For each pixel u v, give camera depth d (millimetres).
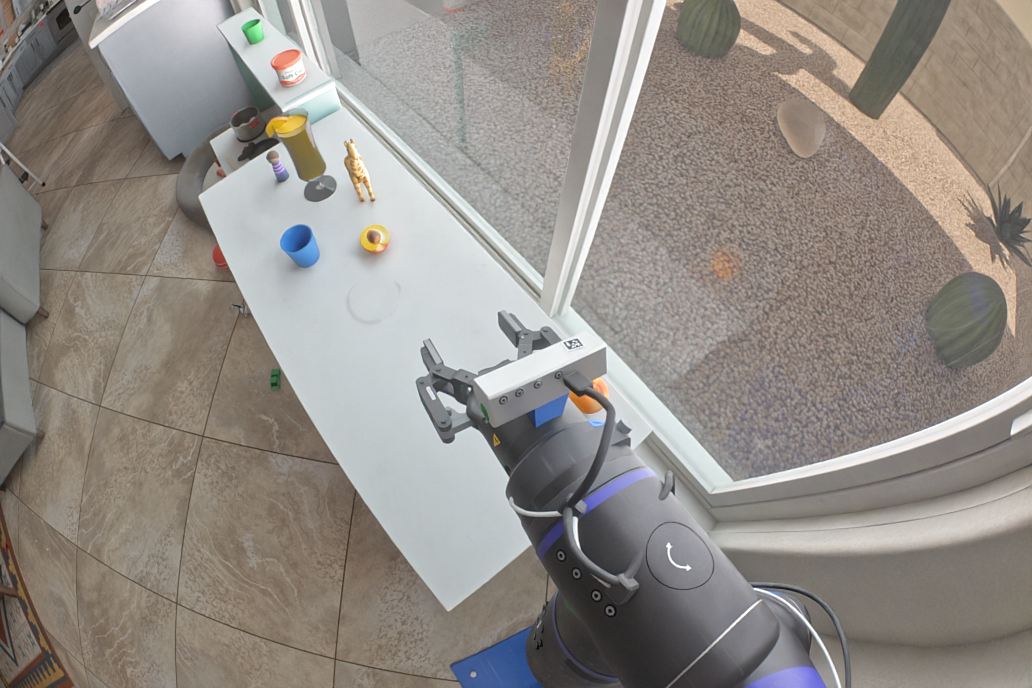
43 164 1943
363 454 519
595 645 218
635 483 248
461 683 988
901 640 320
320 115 792
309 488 1224
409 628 1064
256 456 1254
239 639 993
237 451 1256
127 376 1336
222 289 1510
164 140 1590
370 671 997
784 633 254
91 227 1653
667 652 177
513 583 1134
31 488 1067
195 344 1409
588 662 235
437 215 679
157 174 1794
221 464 1233
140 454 1216
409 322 598
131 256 1574
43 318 1419
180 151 1699
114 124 2034
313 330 588
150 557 1065
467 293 620
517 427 304
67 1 1098
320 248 648
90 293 1487
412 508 494
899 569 298
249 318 1462
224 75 1595
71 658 751
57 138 2065
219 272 1543
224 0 1314
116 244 1603
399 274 631
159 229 1637
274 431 1293
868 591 361
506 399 258
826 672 419
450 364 574
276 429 1297
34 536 973
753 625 175
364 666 1003
